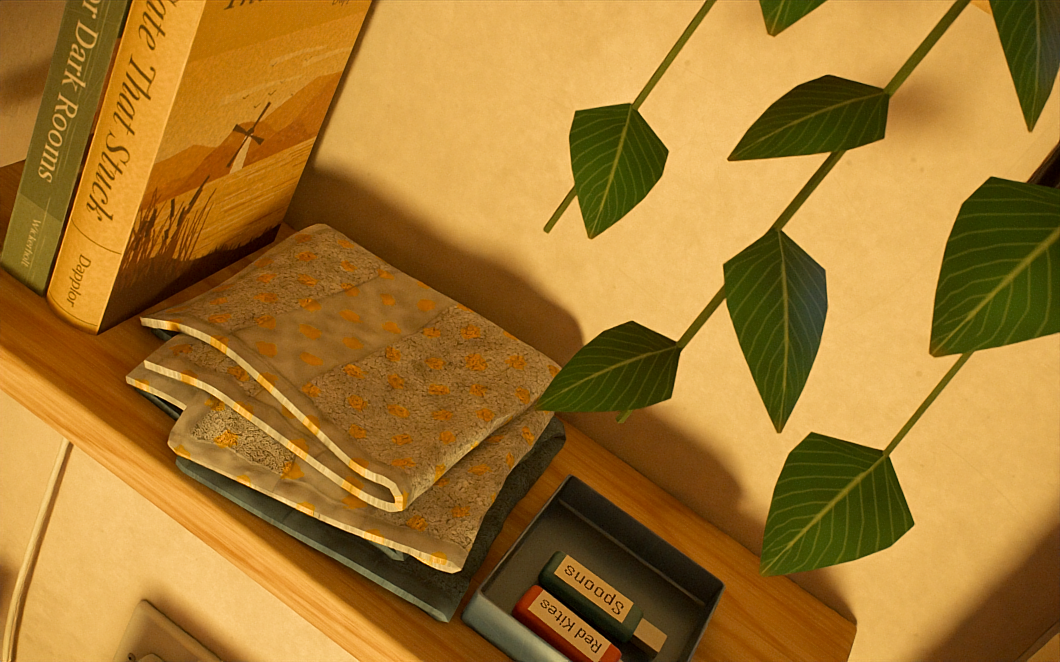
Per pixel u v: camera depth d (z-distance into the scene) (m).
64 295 0.537
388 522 0.497
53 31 0.653
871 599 0.616
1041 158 0.510
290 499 0.495
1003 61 0.502
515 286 0.635
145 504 0.812
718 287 0.589
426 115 0.620
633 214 0.593
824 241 0.559
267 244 0.651
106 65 0.486
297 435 0.509
